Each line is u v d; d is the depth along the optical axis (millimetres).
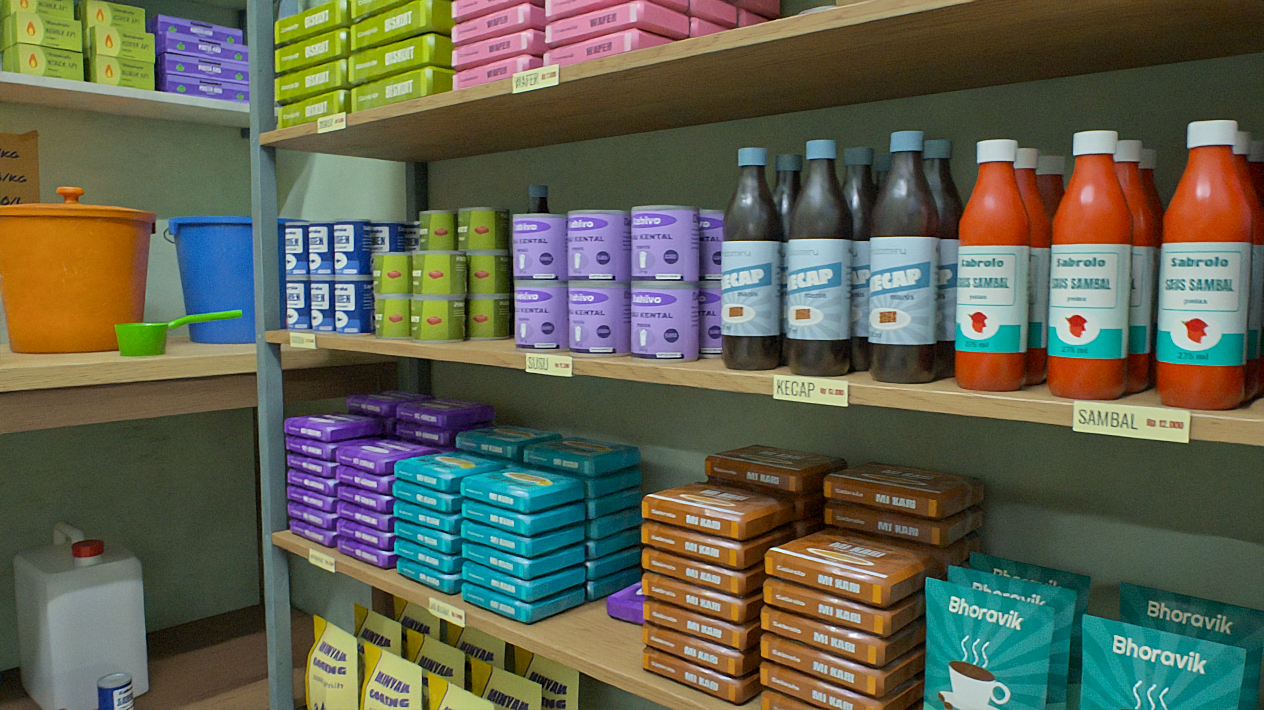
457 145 1495
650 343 971
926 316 781
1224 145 626
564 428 1525
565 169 1486
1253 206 666
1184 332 635
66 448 1851
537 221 1086
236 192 2080
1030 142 997
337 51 1349
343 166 1935
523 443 1319
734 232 887
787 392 832
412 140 1439
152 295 1959
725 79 987
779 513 955
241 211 2092
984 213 726
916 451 1110
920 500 892
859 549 891
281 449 1543
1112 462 961
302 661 1835
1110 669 690
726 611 923
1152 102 914
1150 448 936
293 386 1636
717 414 1310
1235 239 617
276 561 1547
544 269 1091
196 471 2051
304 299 1483
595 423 1476
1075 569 993
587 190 1456
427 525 1265
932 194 785
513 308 1361
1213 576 903
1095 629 706
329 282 1427
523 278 1098
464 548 1211
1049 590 779
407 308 1308
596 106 1148
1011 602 749
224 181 2058
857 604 827
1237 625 724
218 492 2091
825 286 831
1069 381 688
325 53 1370
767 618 891
